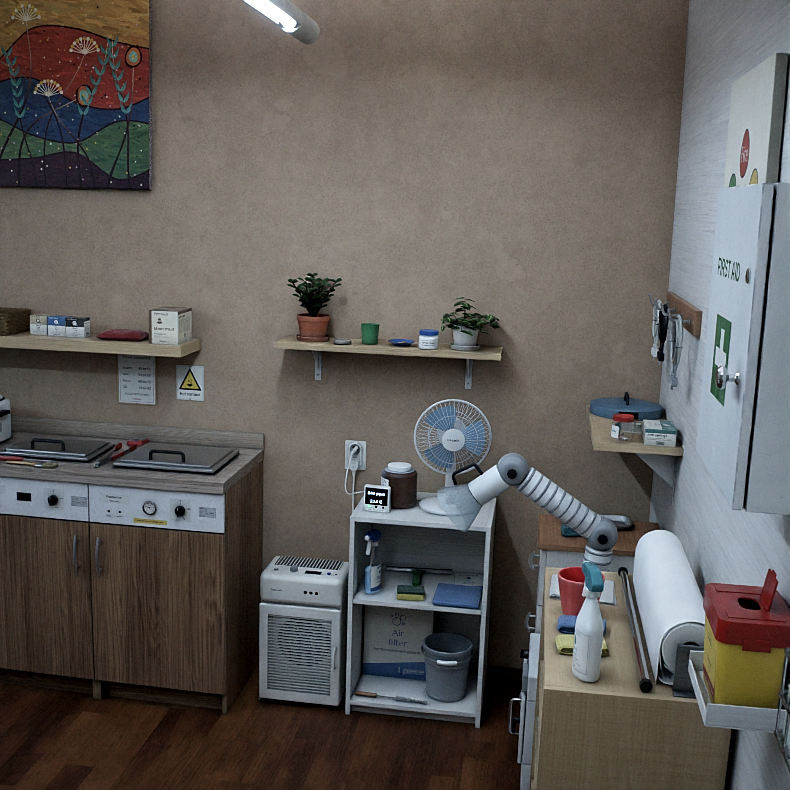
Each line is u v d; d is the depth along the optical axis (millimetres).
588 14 3355
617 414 2986
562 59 3394
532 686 2756
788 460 1383
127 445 3784
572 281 3523
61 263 3804
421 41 3455
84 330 3689
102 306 3809
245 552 3636
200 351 3780
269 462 3817
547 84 3417
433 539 3752
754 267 1352
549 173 3469
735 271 1483
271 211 3643
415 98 3493
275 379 3754
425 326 3632
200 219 3689
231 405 3800
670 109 3369
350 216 3602
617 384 3563
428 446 3710
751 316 1359
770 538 1787
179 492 3368
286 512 3843
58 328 3711
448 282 3591
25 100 3677
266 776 3135
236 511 3495
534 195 3490
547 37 3389
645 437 2933
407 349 3454
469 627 3792
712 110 2713
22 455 3543
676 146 3388
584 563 2026
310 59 3524
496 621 3791
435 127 3501
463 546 3739
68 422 3896
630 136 3405
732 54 2442
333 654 3486
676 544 2433
